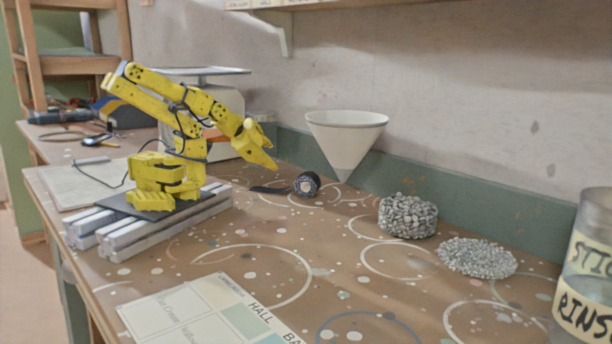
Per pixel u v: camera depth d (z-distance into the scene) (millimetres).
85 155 1182
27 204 2315
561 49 574
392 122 820
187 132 629
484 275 563
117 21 1860
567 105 580
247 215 750
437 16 707
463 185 700
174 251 618
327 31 915
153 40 1691
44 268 2136
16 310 1808
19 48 2032
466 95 691
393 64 794
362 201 829
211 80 1370
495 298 521
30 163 2274
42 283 2007
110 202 671
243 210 772
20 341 1627
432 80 735
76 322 1034
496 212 663
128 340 435
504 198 649
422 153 778
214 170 1005
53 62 1756
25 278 2046
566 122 584
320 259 604
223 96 1027
